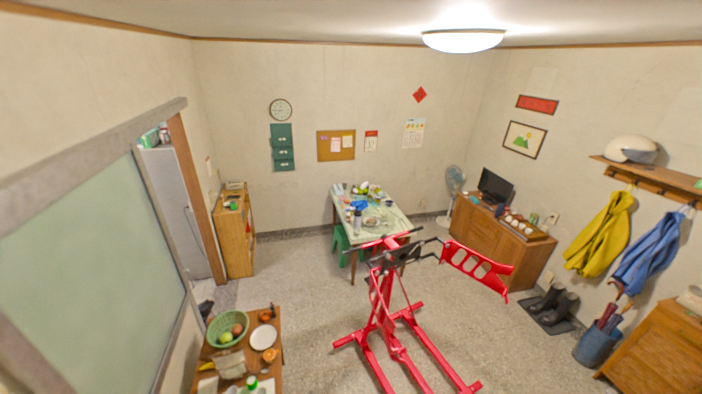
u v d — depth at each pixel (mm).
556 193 2760
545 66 2754
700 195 1817
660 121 1970
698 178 1793
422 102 3466
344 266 3364
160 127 2601
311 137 3337
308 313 2764
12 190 716
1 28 794
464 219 3632
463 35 1266
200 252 2942
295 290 3027
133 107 1460
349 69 3058
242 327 1852
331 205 3904
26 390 768
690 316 1699
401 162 3834
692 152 1834
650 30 1221
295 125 3218
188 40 2486
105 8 915
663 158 1972
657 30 1217
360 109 3314
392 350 1394
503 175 3401
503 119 3323
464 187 4160
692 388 1690
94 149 1038
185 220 2717
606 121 2288
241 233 2869
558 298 2846
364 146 3567
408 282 3170
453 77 3403
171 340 1545
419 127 3626
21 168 810
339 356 2380
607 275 2386
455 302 2928
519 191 3191
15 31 835
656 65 1965
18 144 808
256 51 2758
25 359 725
